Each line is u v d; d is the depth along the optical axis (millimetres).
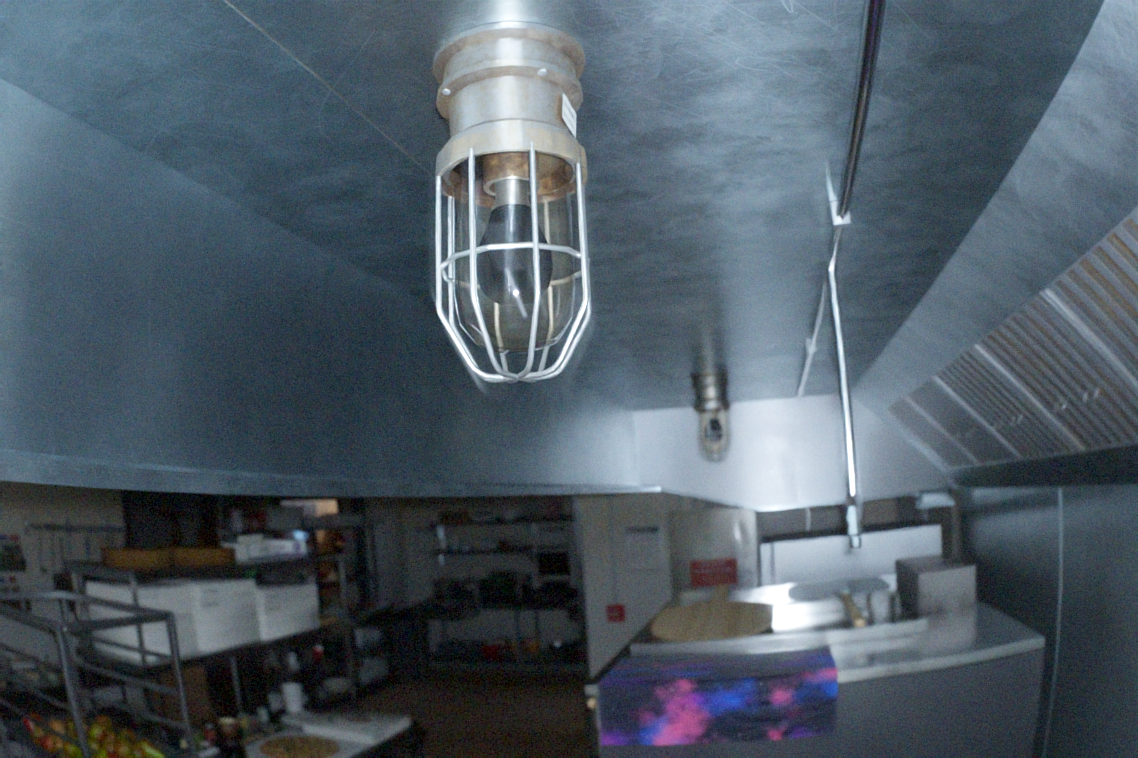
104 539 4393
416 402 1316
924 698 1427
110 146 625
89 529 3998
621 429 3068
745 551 4821
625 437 3135
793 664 1607
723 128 764
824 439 3191
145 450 671
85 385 593
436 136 748
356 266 1145
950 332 1565
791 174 887
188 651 2425
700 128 763
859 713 1459
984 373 1603
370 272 1184
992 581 2451
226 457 804
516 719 6385
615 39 591
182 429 733
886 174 881
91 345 605
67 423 565
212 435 783
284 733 2981
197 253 775
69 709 1503
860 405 3172
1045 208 840
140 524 9990
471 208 541
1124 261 762
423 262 1157
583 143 790
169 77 551
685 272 1295
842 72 640
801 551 3135
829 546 3108
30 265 523
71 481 475
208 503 5682
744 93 688
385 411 1202
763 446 3252
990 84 633
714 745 1526
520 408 1867
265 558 3101
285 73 588
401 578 8794
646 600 5116
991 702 1382
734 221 1051
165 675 7187
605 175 878
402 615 8156
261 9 488
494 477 1650
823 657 1632
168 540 9885
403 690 7484
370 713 3311
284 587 3074
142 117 606
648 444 3372
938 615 1886
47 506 3890
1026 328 1227
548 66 564
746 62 630
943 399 2088
